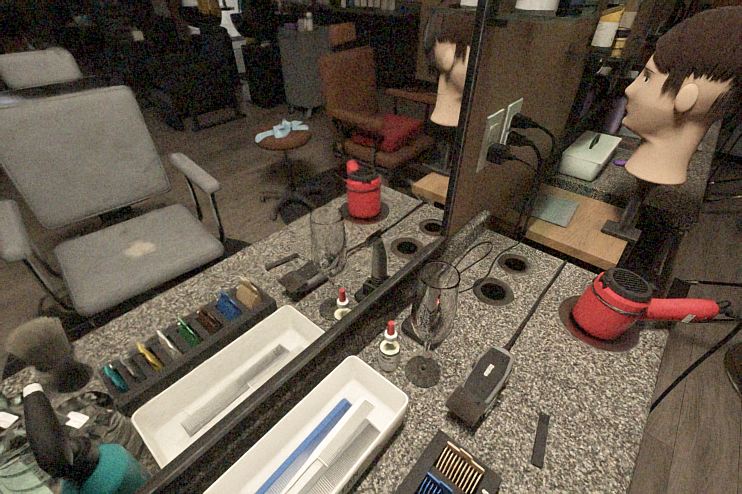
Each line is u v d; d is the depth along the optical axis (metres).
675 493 1.179
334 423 0.508
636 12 0.879
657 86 0.663
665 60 0.636
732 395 1.449
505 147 0.703
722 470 1.234
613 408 0.533
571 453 0.483
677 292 1.602
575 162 1.084
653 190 1.050
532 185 0.792
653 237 1.014
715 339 1.666
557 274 0.752
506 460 0.476
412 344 0.621
